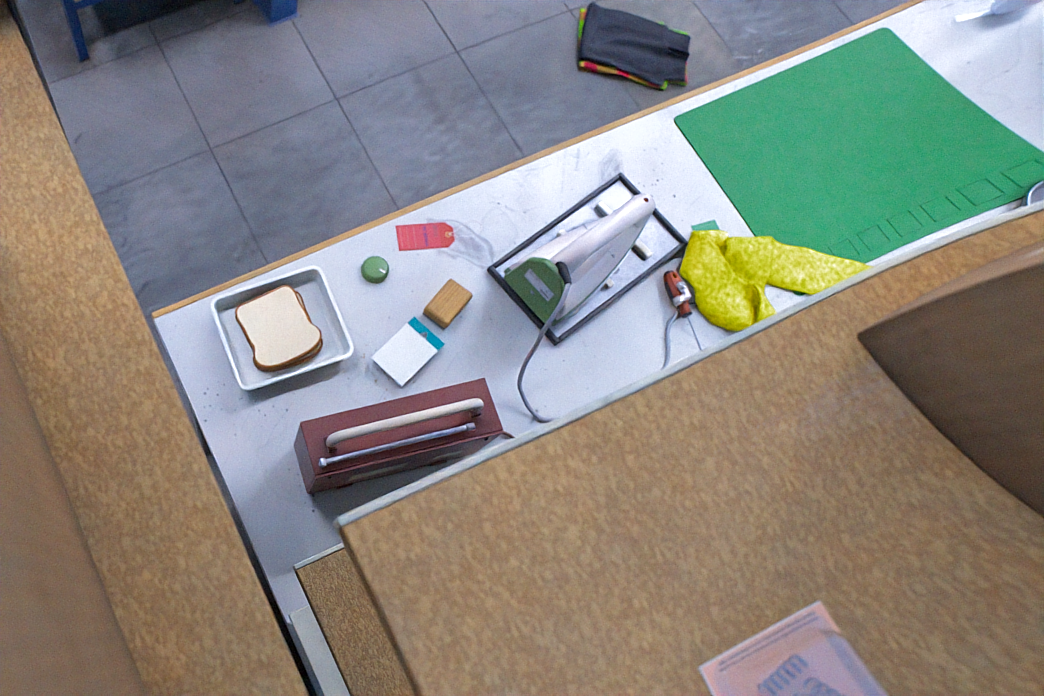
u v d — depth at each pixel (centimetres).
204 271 220.7
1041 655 32.1
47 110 42.7
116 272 39.7
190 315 124.6
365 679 60.8
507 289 123.8
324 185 228.2
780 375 35.6
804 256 124.3
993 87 135.0
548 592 32.9
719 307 121.6
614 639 32.3
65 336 38.7
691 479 34.2
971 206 128.2
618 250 117.9
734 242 123.5
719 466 34.4
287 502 115.6
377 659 61.3
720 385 35.5
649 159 131.9
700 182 130.5
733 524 33.6
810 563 33.0
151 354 38.4
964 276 35.0
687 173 131.1
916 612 32.4
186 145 233.0
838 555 33.1
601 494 34.1
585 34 238.3
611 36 239.1
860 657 31.9
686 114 134.2
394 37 243.3
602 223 111.1
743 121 133.8
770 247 123.6
